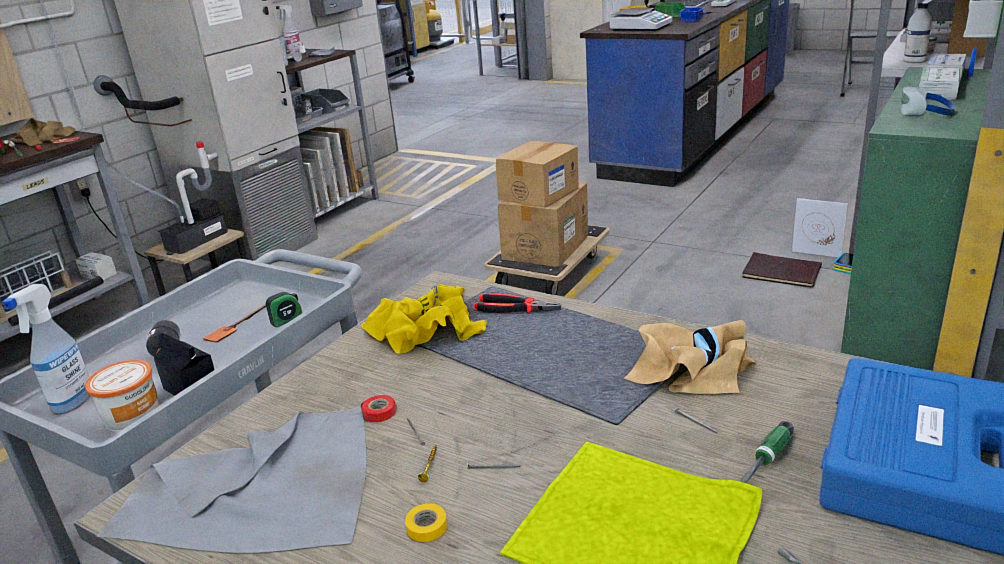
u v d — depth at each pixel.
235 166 3.808
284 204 4.425
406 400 1.487
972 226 2.339
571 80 7.565
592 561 1.082
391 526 1.187
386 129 5.705
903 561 1.050
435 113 6.813
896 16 7.427
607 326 1.669
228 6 3.613
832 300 3.300
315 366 1.626
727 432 1.324
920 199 2.424
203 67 3.586
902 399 1.239
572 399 1.438
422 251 4.119
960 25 3.285
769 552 1.082
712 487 1.195
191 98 3.726
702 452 1.283
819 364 1.484
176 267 4.193
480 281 1.925
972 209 2.319
